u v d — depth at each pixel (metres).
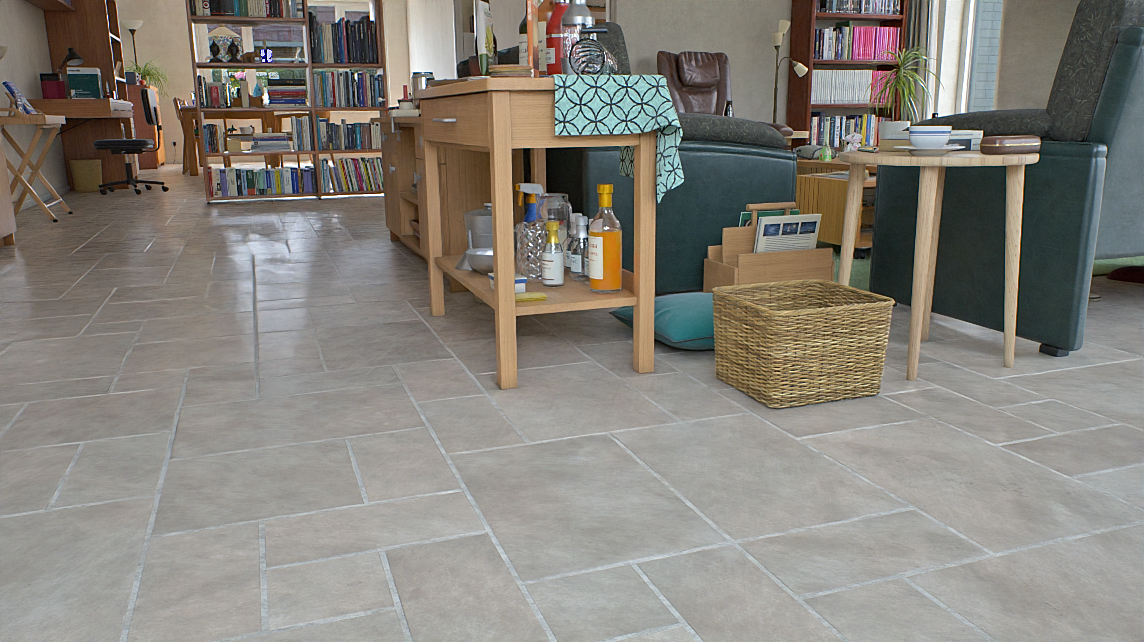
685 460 1.608
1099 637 1.053
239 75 12.779
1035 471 1.539
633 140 2.023
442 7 11.076
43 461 1.640
